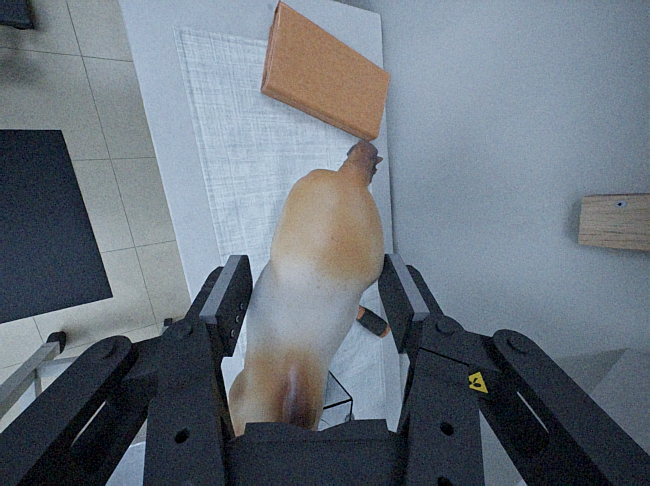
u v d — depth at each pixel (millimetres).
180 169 300
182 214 307
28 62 699
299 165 370
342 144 401
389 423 552
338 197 100
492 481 417
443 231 405
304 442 51
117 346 67
